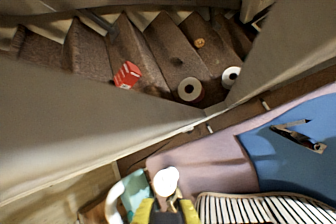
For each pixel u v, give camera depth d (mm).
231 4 647
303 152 139
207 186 213
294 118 148
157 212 65
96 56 504
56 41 539
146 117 54
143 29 731
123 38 520
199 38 700
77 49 396
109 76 519
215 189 204
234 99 197
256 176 170
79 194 1140
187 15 757
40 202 840
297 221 105
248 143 180
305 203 116
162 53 619
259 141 172
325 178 124
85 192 1202
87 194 1208
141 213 101
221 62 618
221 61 618
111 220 209
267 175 161
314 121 135
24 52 378
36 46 431
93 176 1378
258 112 799
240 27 890
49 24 452
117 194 253
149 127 52
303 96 148
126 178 281
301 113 144
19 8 294
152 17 675
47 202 879
